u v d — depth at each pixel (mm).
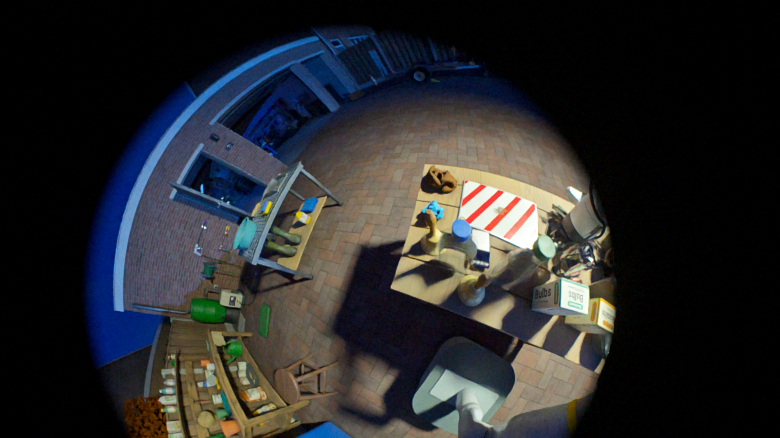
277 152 4429
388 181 1211
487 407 373
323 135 2313
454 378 513
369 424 953
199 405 799
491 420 473
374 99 1725
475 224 314
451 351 560
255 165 2124
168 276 1487
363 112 1766
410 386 875
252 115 3125
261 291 2112
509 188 237
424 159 1019
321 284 1437
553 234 125
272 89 2128
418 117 1071
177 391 656
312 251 1587
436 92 872
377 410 953
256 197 3677
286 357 1591
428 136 994
